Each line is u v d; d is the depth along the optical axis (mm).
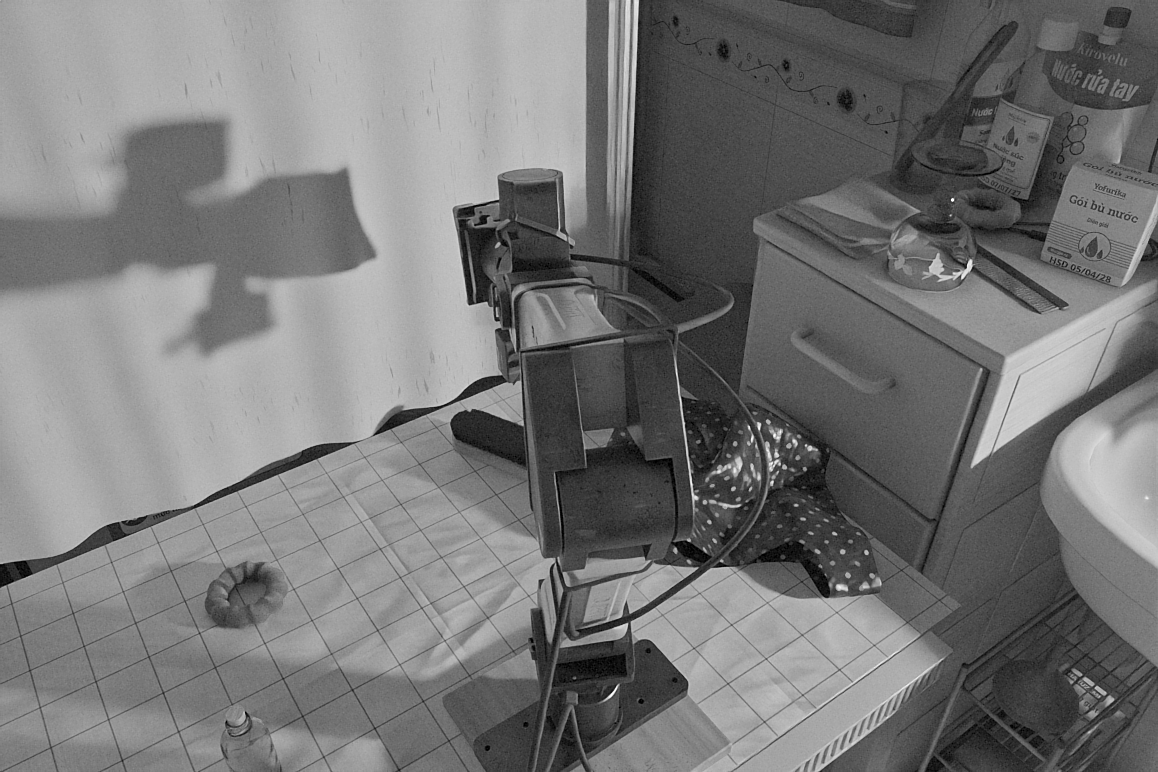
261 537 1052
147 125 860
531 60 1061
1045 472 1008
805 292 1126
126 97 836
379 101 982
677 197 1989
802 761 840
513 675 891
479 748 820
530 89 1080
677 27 1801
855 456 1154
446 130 1043
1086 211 1010
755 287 1219
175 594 988
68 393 959
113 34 806
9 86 786
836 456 1188
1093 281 1034
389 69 966
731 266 1919
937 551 1109
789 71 1601
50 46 782
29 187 836
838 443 1172
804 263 1116
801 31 1548
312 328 1076
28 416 940
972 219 1114
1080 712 1439
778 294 1169
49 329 914
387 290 1116
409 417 1788
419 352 1181
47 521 1004
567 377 543
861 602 978
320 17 896
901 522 1127
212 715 875
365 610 971
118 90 829
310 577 1006
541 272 761
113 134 845
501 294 757
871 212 1133
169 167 893
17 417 930
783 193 1717
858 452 1147
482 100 1053
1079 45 1130
